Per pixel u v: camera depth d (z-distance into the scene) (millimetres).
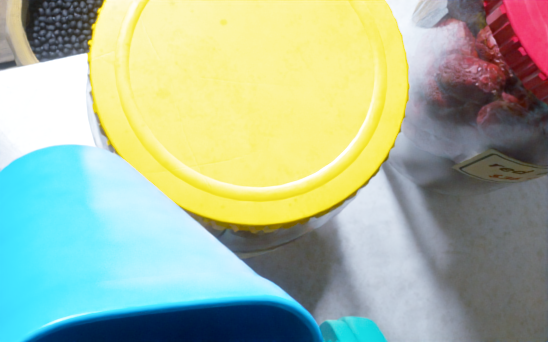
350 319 139
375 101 241
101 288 118
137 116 227
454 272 415
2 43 1013
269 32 240
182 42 234
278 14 242
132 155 225
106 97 227
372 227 412
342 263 405
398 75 245
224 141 230
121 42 230
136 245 137
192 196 226
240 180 229
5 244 144
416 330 405
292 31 241
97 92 226
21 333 108
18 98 391
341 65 242
